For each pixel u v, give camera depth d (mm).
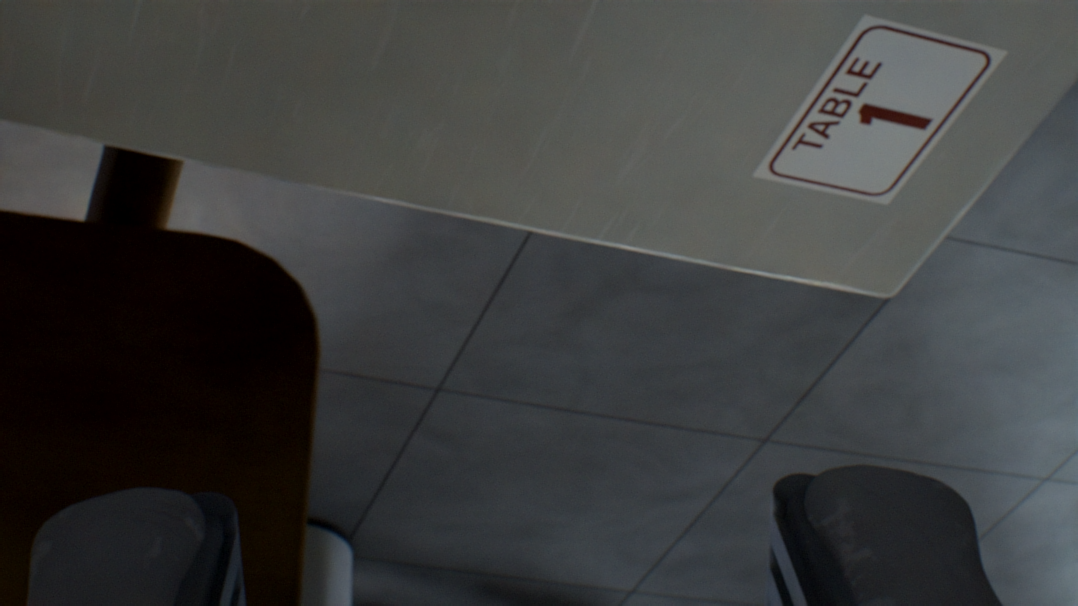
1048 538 2168
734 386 1840
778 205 435
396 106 398
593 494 1991
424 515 2003
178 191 1545
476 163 415
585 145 413
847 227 443
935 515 108
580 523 2041
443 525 2024
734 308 1733
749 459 1956
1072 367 1866
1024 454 1999
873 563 103
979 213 1648
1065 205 1649
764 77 399
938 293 1741
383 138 406
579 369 1795
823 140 417
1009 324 1793
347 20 377
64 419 572
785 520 112
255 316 612
